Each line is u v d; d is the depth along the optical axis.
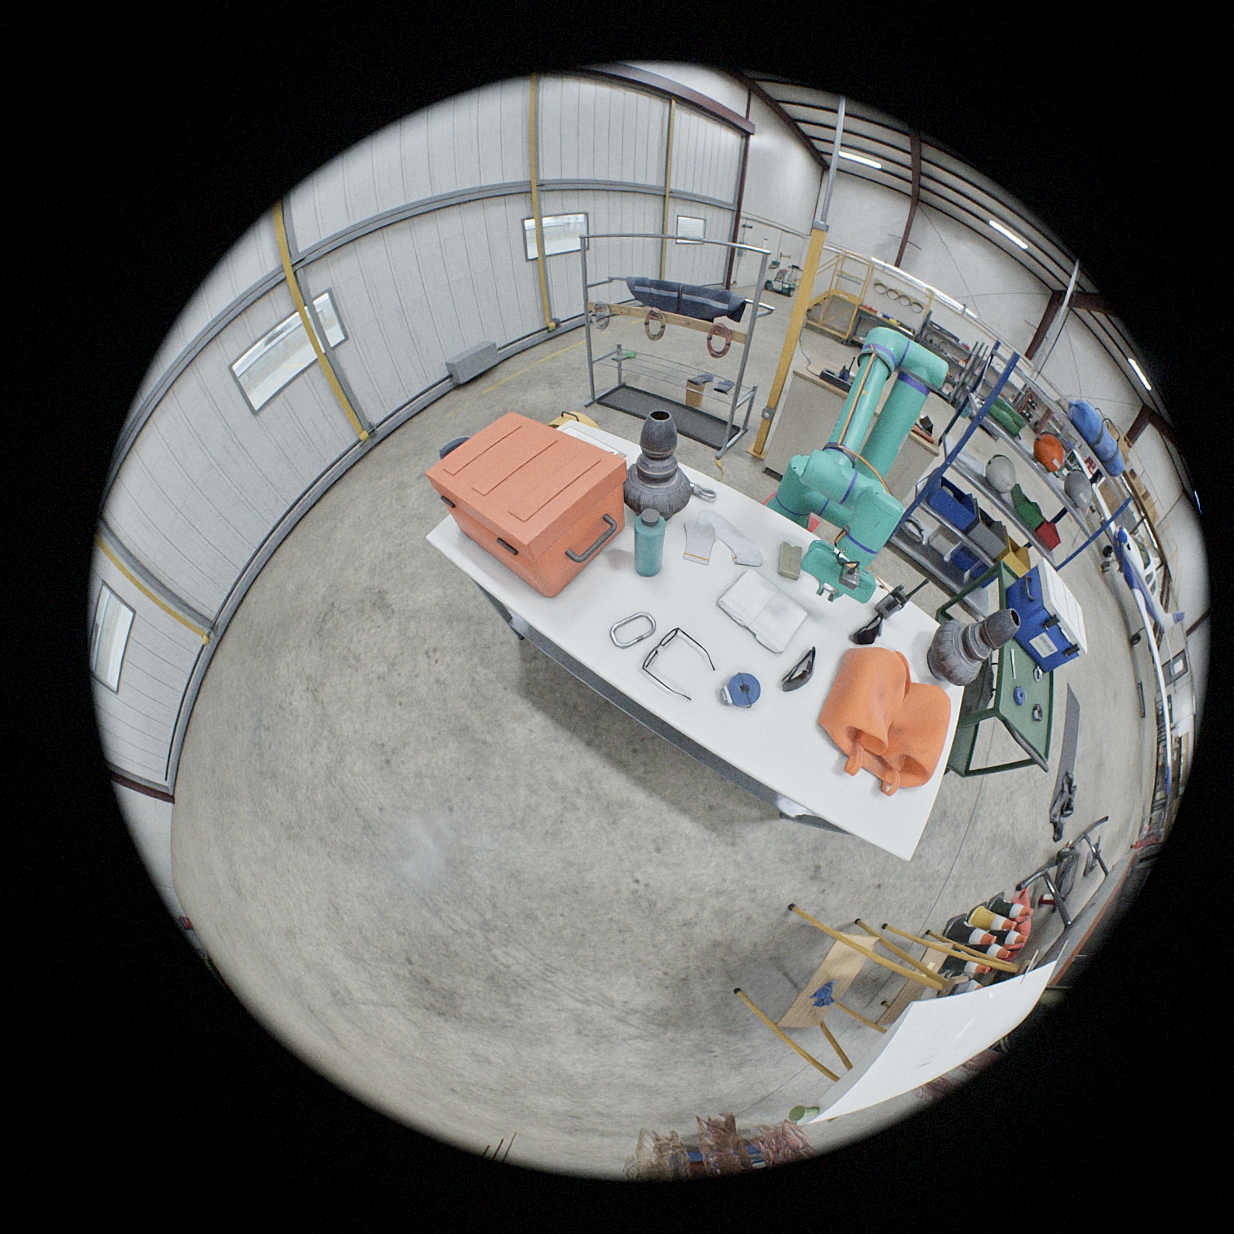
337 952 0.797
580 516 0.769
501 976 1.011
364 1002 0.623
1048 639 0.848
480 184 1.075
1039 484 3.514
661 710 0.787
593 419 2.700
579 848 1.387
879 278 3.144
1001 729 1.602
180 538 0.847
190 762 0.976
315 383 1.616
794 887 1.298
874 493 0.589
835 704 0.752
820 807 0.689
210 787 0.991
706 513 1.040
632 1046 0.827
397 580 1.965
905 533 2.145
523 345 3.438
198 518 1.017
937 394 4.179
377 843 1.261
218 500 1.197
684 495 0.919
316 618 1.817
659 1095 0.564
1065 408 3.769
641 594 0.914
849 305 4.062
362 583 1.951
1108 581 2.728
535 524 0.687
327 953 0.756
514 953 1.095
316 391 1.682
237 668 1.557
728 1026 0.897
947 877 1.197
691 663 0.838
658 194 2.488
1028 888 0.932
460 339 2.719
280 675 1.601
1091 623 2.115
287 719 1.475
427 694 1.662
